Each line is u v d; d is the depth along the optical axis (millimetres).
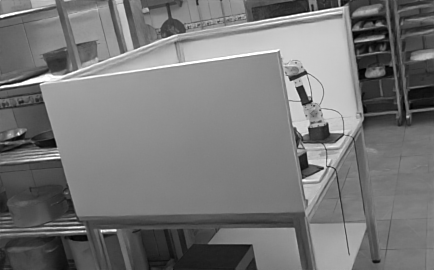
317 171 2465
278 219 2212
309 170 2479
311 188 2349
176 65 2150
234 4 6687
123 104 2293
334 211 4213
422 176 4509
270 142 2105
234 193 2231
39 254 3397
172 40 3402
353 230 3349
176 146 2262
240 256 2674
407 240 3600
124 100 2285
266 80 2035
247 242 3470
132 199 2427
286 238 3419
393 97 6357
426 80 5876
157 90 2214
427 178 4453
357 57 6367
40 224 3327
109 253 3196
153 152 2312
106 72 2846
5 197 3702
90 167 2457
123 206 2457
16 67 3530
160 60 3321
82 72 2632
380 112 5851
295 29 3211
